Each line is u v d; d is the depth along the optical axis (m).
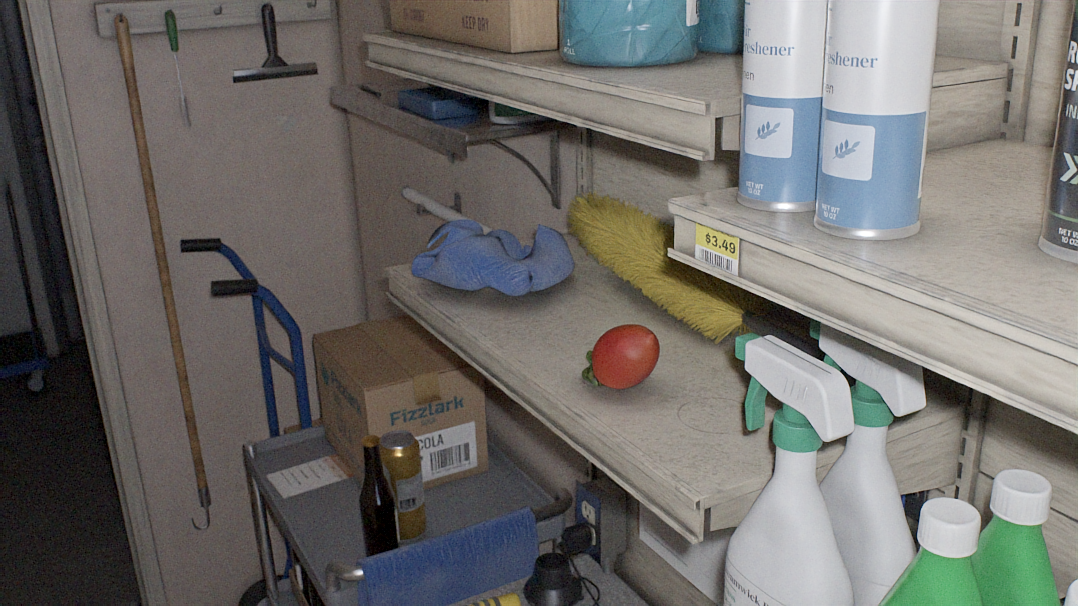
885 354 0.661
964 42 0.825
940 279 0.491
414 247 2.265
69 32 2.156
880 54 0.520
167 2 2.217
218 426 2.591
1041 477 0.586
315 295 2.616
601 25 0.804
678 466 0.800
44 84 2.156
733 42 0.867
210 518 2.656
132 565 3.146
